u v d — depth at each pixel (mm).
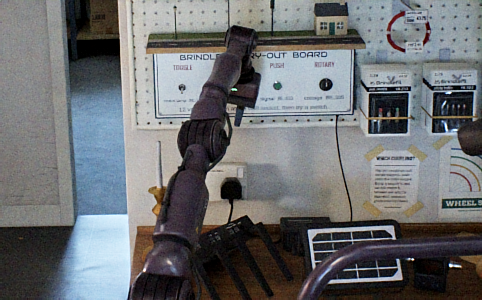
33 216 4213
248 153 2138
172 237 1408
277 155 2137
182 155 1549
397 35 2024
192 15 2027
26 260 3910
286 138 2125
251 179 2155
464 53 2030
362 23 2019
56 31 3972
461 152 2118
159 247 1392
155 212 2029
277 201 2168
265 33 2009
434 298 1872
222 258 1875
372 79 1966
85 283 3701
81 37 7067
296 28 2027
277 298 1887
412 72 2046
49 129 4110
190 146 1534
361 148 2126
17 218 4218
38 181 4180
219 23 2030
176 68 1996
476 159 2122
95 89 6319
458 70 1955
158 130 2130
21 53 4018
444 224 2155
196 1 2018
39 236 4128
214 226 2177
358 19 2044
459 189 2143
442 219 2166
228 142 1548
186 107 2020
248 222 2001
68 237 4108
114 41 7649
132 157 2150
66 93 4051
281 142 2128
